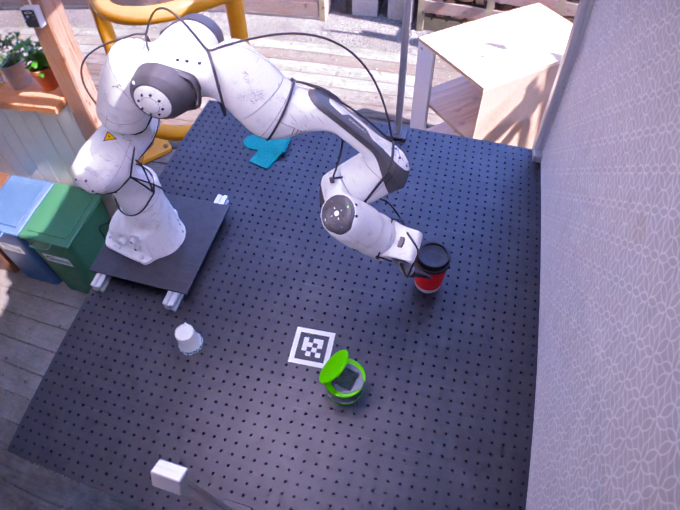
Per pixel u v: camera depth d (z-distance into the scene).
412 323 1.205
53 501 1.723
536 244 1.340
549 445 0.904
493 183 1.477
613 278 0.771
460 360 1.145
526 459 1.002
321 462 1.011
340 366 1.007
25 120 1.861
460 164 1.525
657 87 0.695
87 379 1.119
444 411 1.073
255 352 1.164
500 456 1.008
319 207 1.428
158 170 2.796
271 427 1.057
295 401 1.093
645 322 0.623
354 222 0.888
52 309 2.251
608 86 0.944
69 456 1.007
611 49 0.947
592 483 0.663
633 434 0.580
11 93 1.740
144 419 1.064
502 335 1.180
